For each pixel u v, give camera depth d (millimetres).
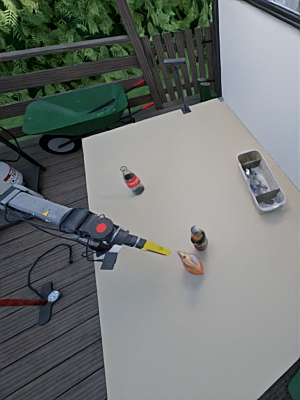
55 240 1625
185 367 619
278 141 1037
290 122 886
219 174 1085
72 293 1407
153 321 685
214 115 1403
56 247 1592
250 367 625
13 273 1469
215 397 583
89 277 1472
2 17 2258
